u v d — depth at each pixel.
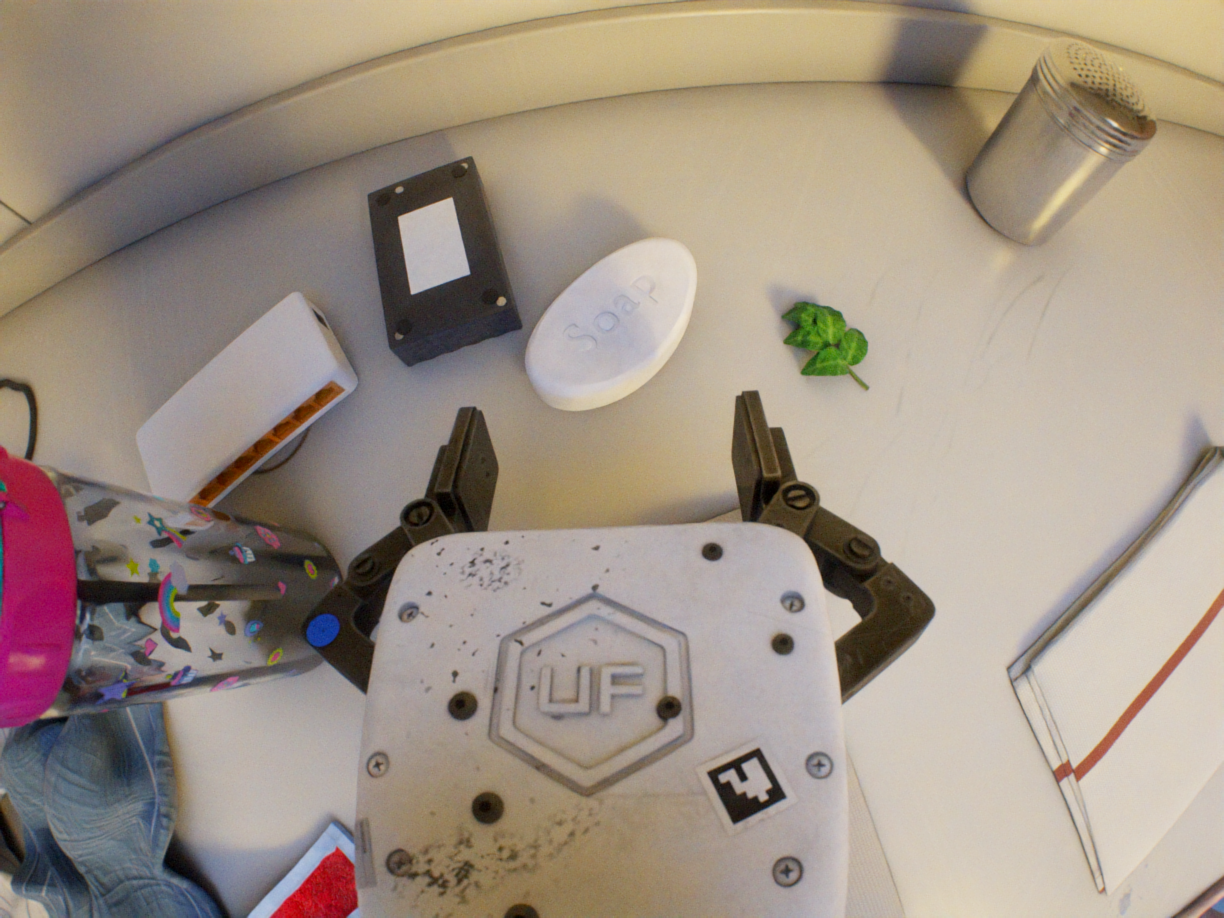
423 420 0.267
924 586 0.236
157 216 0.299
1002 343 0.261
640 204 0.288
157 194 0.281
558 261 0.283
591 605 0.116
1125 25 0.228
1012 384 0.255
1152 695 0.205
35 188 0.237
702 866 0.078
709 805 0.085
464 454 0.172
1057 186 0.218
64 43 0.161
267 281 0.293
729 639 0.108
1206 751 0.190
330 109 0.269
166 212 0.299
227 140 0.264
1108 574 0.227
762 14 0.252
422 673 0.108
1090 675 0.211
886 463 0.250
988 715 0.219
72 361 0.295
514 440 0.262
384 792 0.091
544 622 0.115
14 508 0.083
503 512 0.255
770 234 0.281
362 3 0.220
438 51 0.252
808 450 0.254
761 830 0.081
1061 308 0.264
